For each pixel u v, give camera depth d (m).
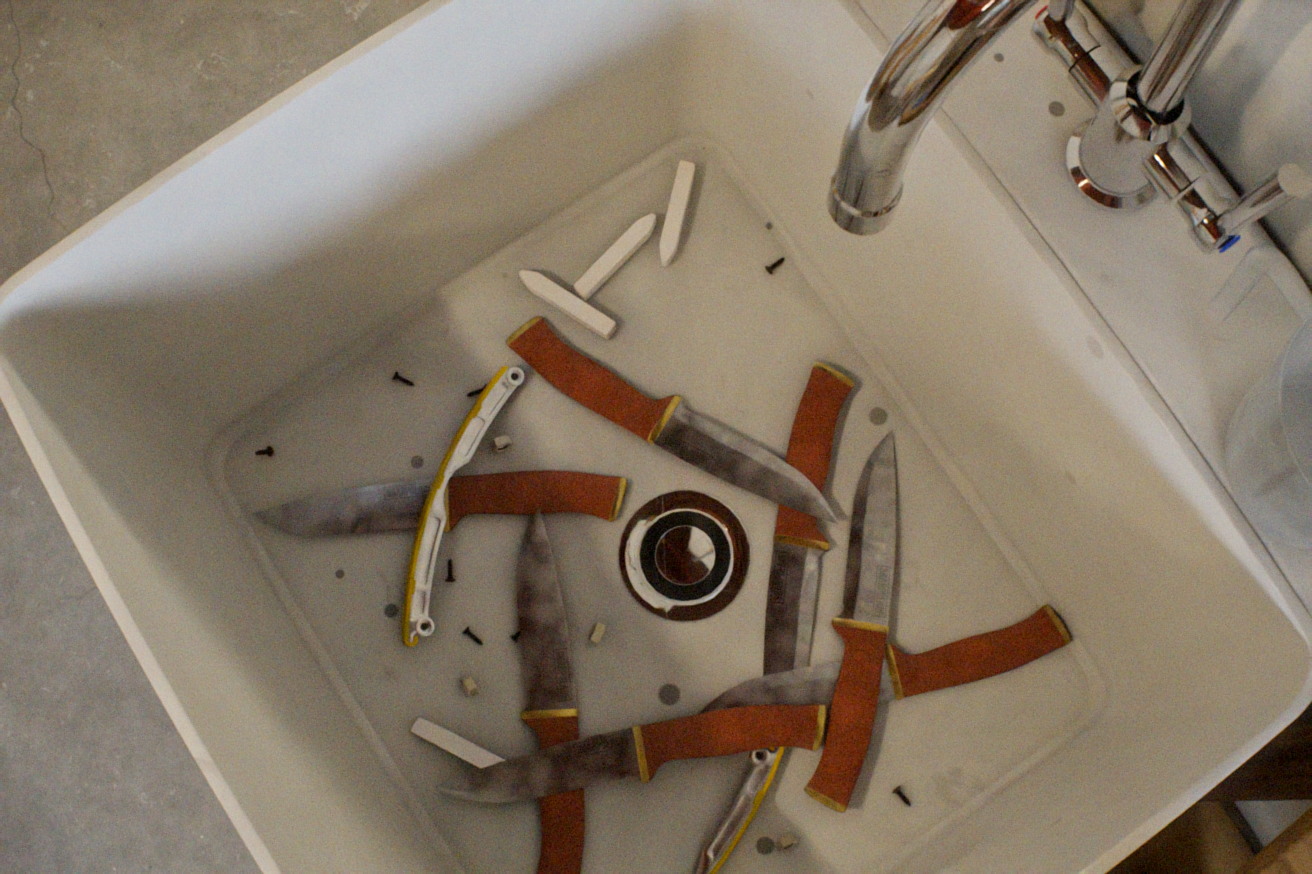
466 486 1.026
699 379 1.047
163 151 1.697
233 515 1.030
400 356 1.057
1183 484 0.730
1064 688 0.992
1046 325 0.775
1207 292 0.730
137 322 0.854
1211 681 0.809
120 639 1.569
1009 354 0.839
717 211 1.075
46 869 1.512
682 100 1.035
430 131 0.877
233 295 0.897
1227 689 0.783
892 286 0.943
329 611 1.017
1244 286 0.731
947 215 0.808
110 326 0.839
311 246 0.906
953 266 0.840
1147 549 0.813
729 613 1.010
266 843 0.685
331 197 0.873
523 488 1.024
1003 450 0.930
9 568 1.589
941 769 0.983
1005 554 1.014
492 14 0.811
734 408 1.042
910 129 0.448
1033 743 0.985
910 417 1.037
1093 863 0.669
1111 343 0.725
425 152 0.894
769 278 1.063
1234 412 0.716
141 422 0.931
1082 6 0.769
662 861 0.974
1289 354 0.722
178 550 0.856
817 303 1.058
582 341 1.056
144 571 0.771
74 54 1.733
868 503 1.021
